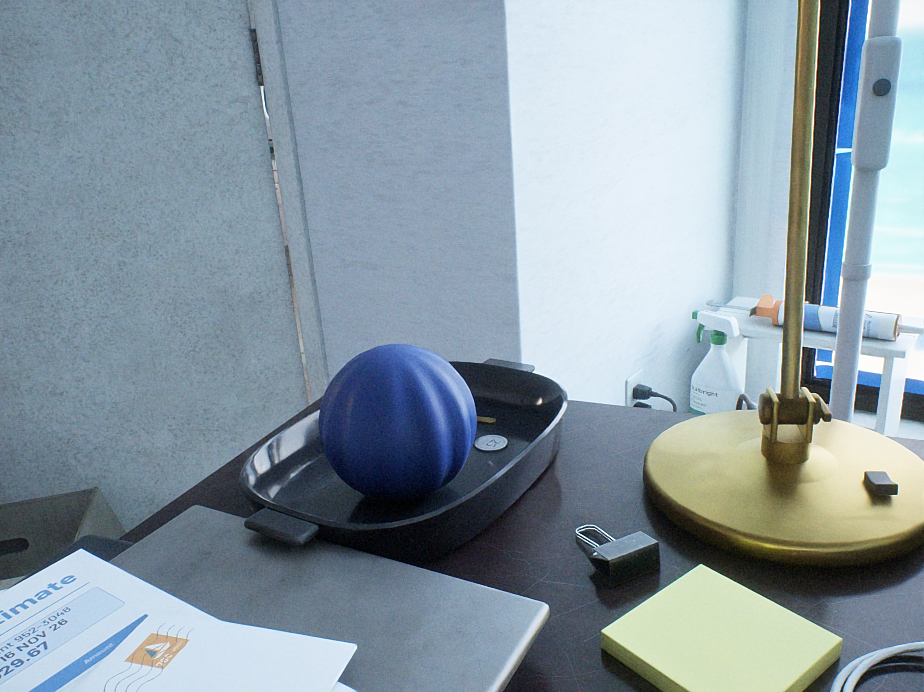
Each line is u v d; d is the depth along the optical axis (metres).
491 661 0.331
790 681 0.328
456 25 1.087
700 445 0.506
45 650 0.349
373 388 0.452
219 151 1.381
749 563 0.420
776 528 0.418
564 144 1.209
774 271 1.854
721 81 1.675
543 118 1.150
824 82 1.732
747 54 1.737
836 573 0.407
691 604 0.377
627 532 0.455
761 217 1.832
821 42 1.711
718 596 0.381
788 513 0.428
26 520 1.438
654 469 0.487
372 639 0.349
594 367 1.414
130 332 1.433
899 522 0.415
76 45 1.266
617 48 1.292
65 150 1.308
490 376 0.621
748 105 1.770
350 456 0.453
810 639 0.350
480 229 1.176
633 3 1.311
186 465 1.545
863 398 1.898
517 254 1.154
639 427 0.580
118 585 0.391
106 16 1.266
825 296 1.902
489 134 1.112
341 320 1.442
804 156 0.427
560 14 1.142
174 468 1.540
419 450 0.451
